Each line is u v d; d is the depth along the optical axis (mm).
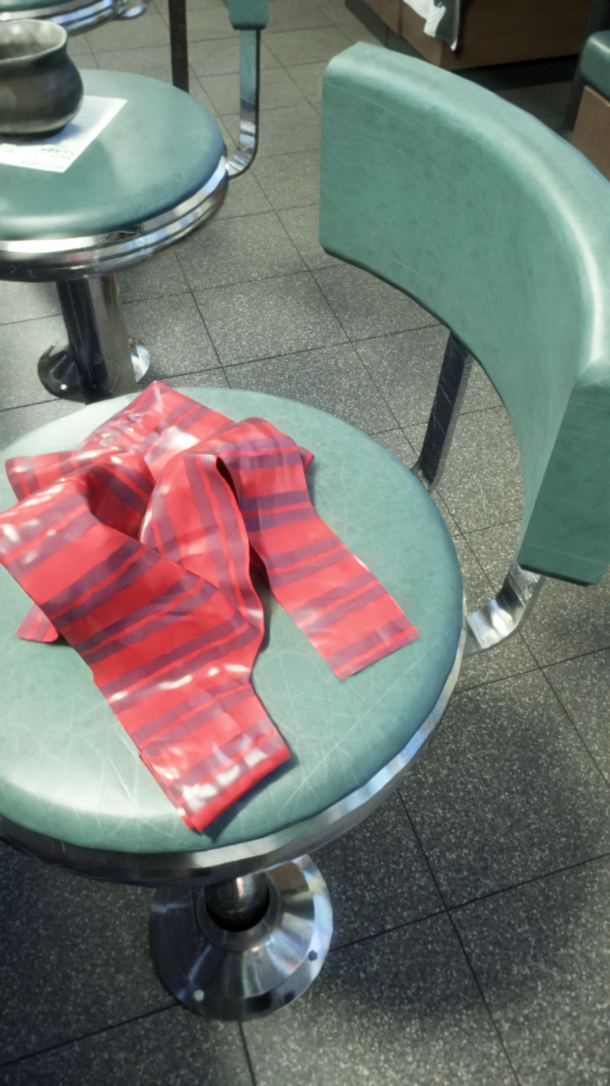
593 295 331
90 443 592
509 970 1101
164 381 1848
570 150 399
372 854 1196
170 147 886
